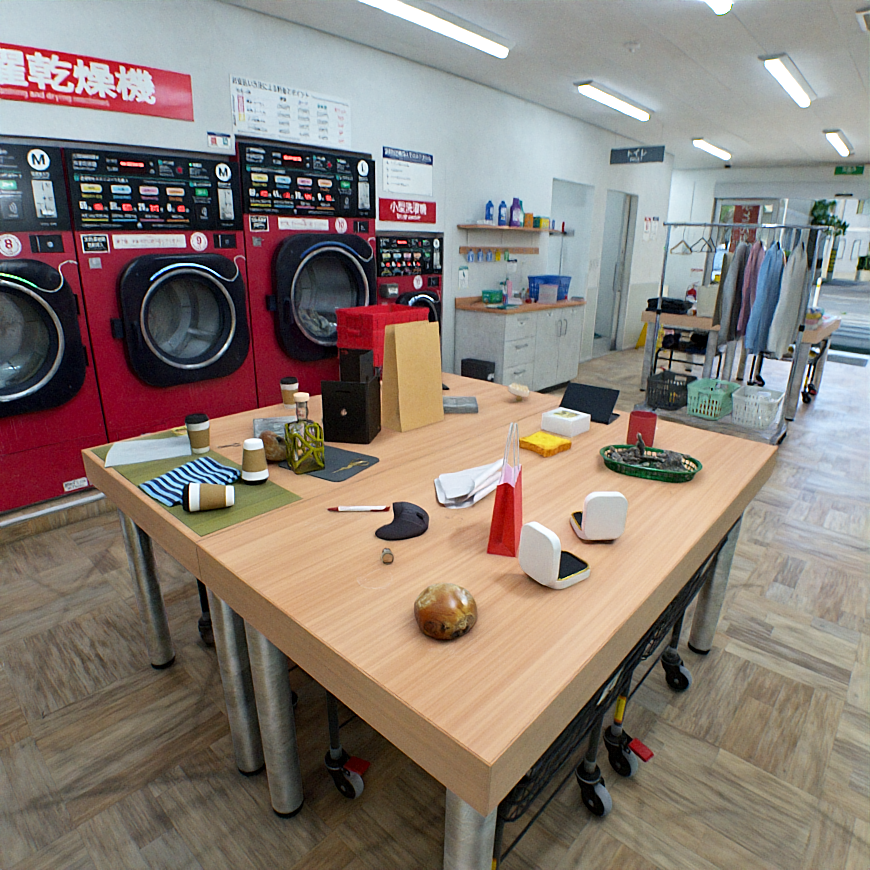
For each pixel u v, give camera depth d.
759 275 3.463
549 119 5.122
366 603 0.938
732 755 1.526
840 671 1.833
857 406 5.117
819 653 1.922
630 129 5.882
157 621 1.758
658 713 1.679
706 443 1.728
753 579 2.376
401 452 1.611
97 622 2.027
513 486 1.148
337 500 1.308
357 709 0.823
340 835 1.305
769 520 2.902
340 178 3.552
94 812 1.323
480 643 0.847
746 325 3.842
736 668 1.860
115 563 2.410
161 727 1.590
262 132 3.128
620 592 0.977
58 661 1.823
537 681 0.773
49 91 2.330
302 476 1.436
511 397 2.200
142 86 2.606
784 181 7.760
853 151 6.252
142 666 1.824
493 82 4.303
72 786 1.386
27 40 2.221
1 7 2.120
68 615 2.057
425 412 1.847
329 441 1.682
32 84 2.276
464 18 3.033
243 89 2.982
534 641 0.853
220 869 1.212
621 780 1.457
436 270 4.420
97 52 2.430
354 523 1.203
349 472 1.457
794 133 5.559
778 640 1.994
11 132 2.272
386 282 4.077
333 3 2.841
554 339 5.068
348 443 1.674
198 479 1.348
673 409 4.164
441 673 0.786
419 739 0.729
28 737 1.522
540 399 2.180
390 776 1.466
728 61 3.531
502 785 0.685
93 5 2.364
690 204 8.714
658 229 7.536
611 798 1.407
